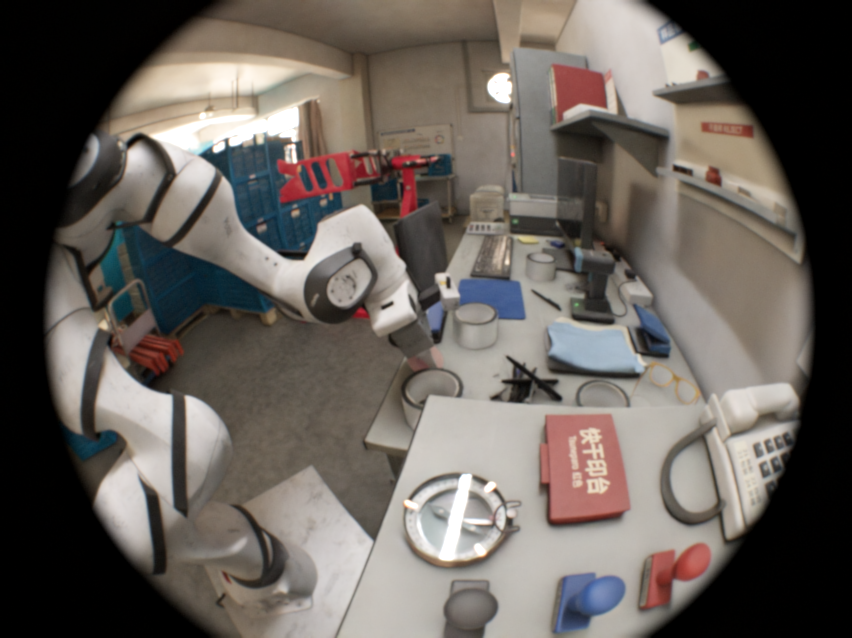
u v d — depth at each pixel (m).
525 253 1.149
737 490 0.108
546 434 0.249
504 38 2.286
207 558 0.168
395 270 0.448
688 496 0.154
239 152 1.671
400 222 1.145
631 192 0.870
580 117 0.638
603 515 0.167
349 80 3.768
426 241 1.334
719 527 0.105
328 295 0.363
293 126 4.761
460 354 0.647
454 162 4.550
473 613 0.090
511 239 1.250
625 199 0.941
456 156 4.486
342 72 3.409
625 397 0.409
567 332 0.647
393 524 0.197
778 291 0.195
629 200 0.901
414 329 0.476
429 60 3.590
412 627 0.117
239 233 0.354
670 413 0.245
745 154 0.200
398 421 0.501
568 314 0.749
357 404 1.536
